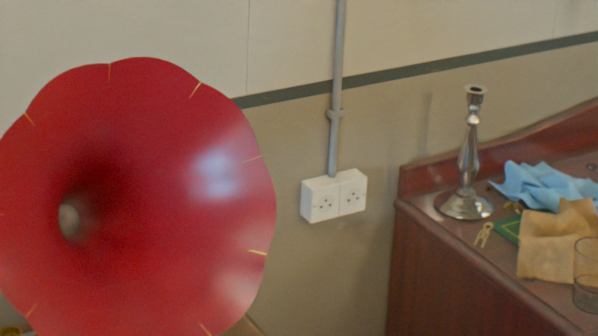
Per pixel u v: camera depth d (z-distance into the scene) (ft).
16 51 5.391
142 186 4.758
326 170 6.557
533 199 6.751
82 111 4.402
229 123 4.565
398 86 6.629
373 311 7.100
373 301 7.073
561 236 6.209
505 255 6.141
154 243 4.657
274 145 6.316
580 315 5.604
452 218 6.523
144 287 4.466
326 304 6.884
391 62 6.551
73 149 4.483
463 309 6.300
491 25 6.847
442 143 6.945
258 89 6.149
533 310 5.727
